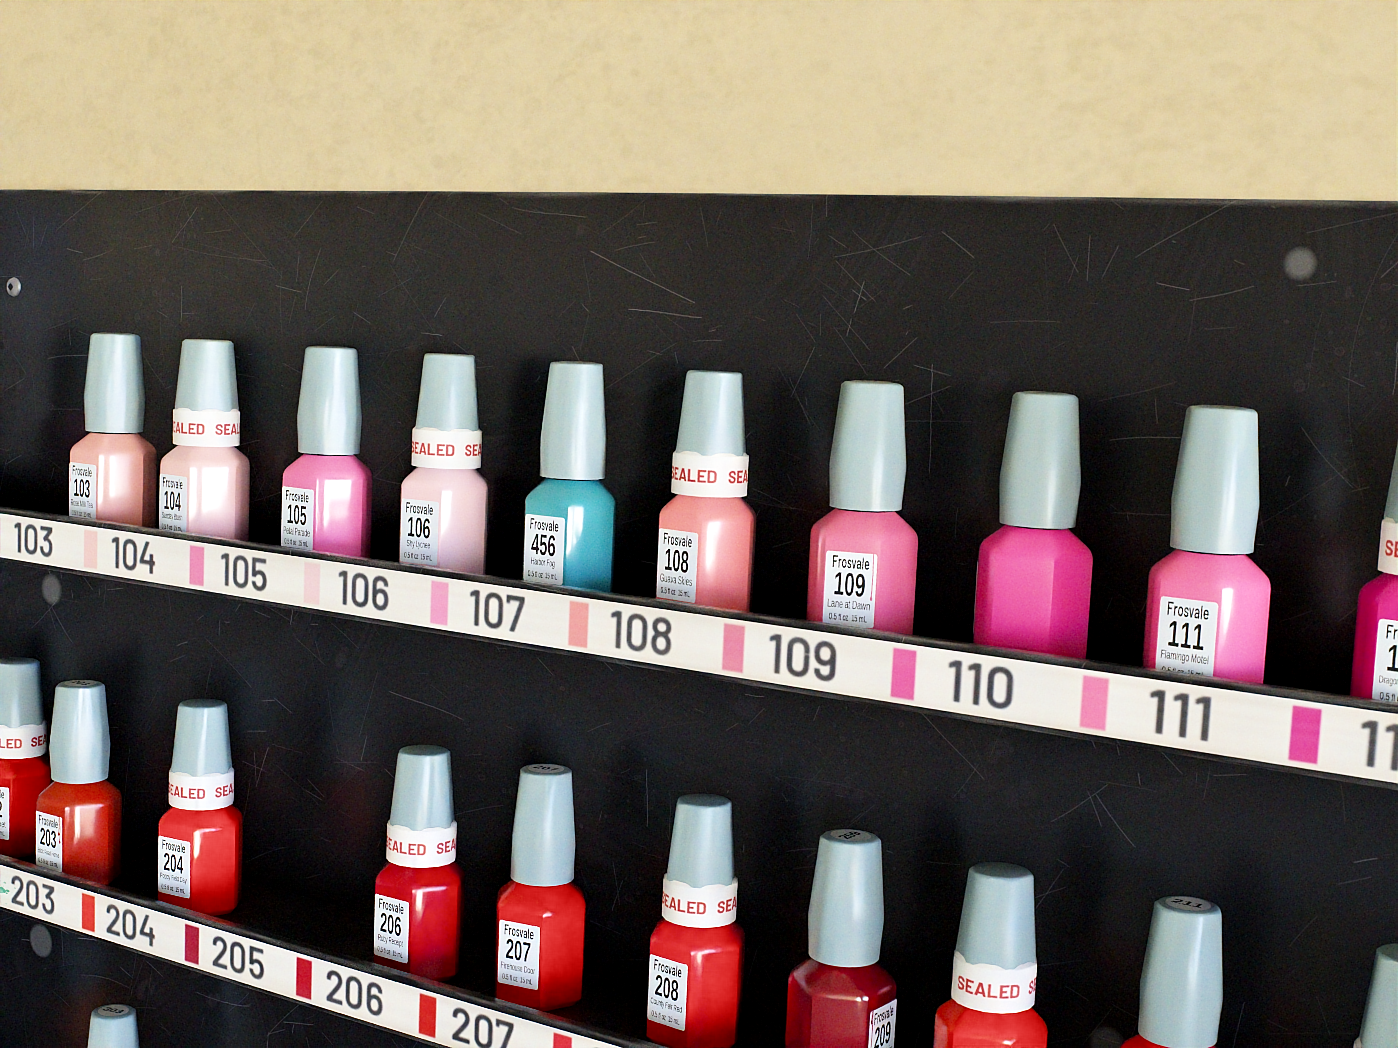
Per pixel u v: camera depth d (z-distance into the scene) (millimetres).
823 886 550
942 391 566
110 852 715
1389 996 464
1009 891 518
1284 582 516
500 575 658
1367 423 502
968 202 557
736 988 585
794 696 600
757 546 603
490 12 650
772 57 594
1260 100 516
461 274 658
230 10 714
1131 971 547
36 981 806
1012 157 555
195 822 683
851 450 539
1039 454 513
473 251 654
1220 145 522
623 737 636
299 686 712
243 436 718
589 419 594
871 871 548
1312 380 508
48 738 790
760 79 597
